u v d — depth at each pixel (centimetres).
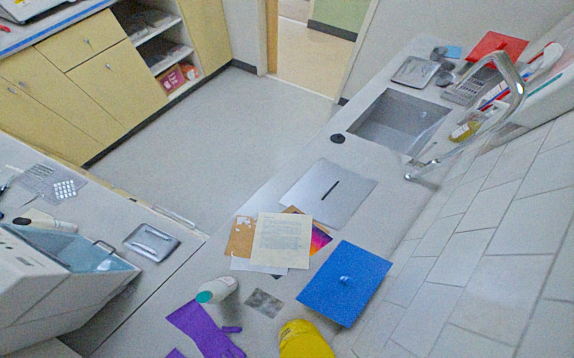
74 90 135.4
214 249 67.1
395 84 92.7
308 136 194.1
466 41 123.1
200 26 169.4
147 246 67.2
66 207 72.2
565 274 24.8
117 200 73.1
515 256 31.6
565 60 64.9
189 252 66.8
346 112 87.1
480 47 88.0
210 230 162.5
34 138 136.3
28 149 80.6
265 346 57.7
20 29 106.3
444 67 94.2
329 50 236.0
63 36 116.0
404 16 125.9
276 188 74.7
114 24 128.8
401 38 136.3
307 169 77.5
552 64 70.6
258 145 190.5
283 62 229.1
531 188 38.8
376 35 141.2
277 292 62.6
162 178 178.6
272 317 60.1
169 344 57.9
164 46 181.4
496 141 59.1
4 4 96.7
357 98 89.8
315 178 75.3
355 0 206.9
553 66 68.9
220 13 174.7
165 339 58.3
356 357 44.9
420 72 94.8
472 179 59.0
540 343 22.2
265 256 65.4
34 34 107.0
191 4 153.7
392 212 71.5
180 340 58.2
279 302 61.5
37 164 77.8
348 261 55.7
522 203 38.0
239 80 219.5
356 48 153.3
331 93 213.0
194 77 202.2
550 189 35.2
